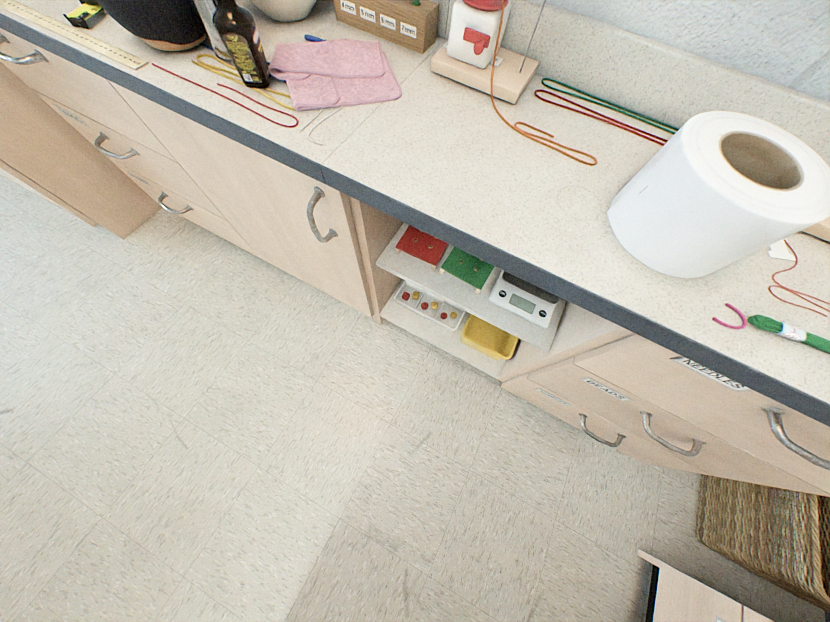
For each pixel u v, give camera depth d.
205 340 1.010
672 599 0.706
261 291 1.099
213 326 1.032
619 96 0.457
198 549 0.787
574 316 0.593
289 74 0.418
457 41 0.425
